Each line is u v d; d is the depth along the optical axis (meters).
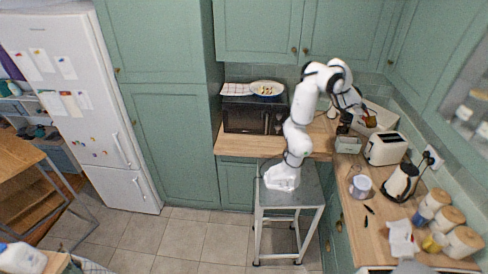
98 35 1.181
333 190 1.640
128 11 1.117
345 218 1.241
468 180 1.059
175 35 1.192
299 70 1.844
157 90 1.413
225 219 2.220
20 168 1.366
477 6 0.751
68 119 1.499
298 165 1.262
